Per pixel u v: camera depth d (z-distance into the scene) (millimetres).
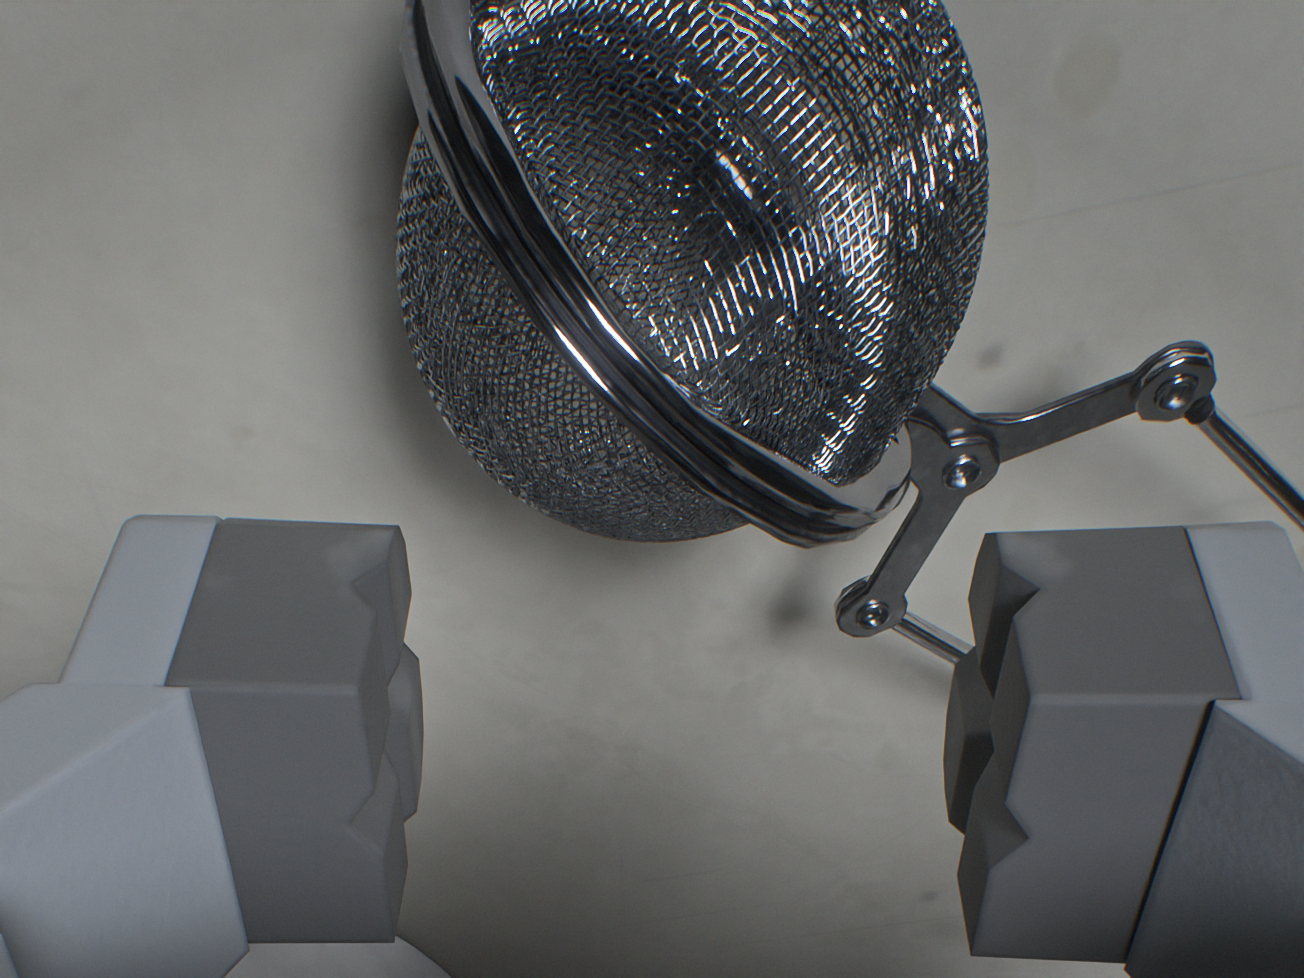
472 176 112
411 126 151
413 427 175
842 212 113
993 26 147
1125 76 151
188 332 166
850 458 127
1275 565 86
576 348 112
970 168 120
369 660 84
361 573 88
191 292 162
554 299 112
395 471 180
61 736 78
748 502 120
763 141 146
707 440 115
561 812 226
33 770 76
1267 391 178
